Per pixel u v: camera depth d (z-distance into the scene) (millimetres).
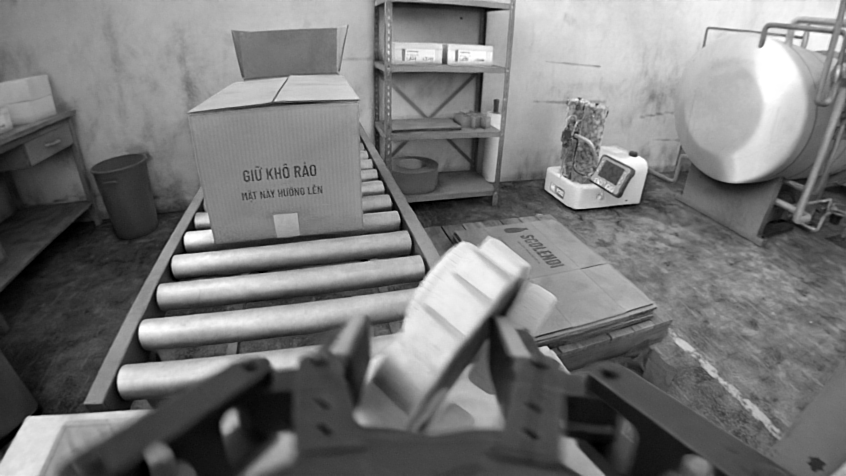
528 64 2670
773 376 1229
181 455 66
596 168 2297
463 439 72
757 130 1865
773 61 1739
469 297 132
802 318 1527
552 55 2684
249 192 708
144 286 607
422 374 122
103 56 1885
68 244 1989
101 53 1873
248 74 1121
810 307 1600
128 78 1990
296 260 740
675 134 3361
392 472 62
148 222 2132
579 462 356
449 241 1927
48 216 1926
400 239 792
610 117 3067
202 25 1997
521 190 2909
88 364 1216
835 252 2128
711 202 2566
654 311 1440
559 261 1639
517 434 64
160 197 2372
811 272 1901
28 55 1724
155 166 2274
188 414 72
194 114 619
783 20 3117
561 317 1308
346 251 763
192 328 528
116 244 2021
